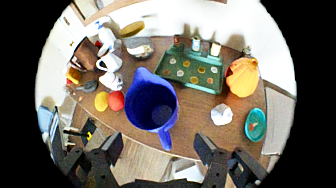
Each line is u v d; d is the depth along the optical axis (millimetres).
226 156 51
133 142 1008
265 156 552
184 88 288
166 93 238
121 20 363
